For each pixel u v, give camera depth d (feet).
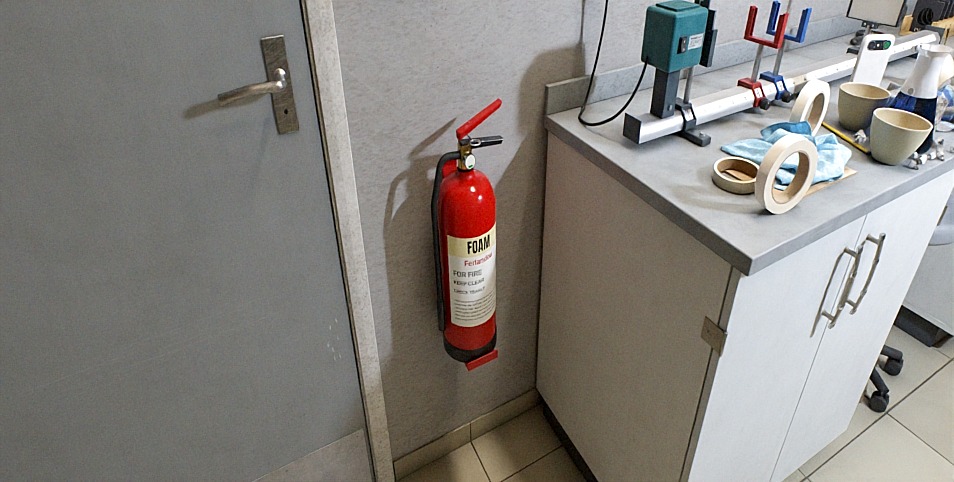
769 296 3.017
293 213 3.529
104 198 2.941
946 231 4.665
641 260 3.477
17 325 2.976
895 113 3.410
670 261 3.216
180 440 3.771
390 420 4.741
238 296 3.563
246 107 3.123
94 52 2.666
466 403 5.172
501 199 4.377
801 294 3.232
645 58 3.527
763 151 3.359
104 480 3.602
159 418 3.624
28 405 3.172
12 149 2.659
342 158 3.496
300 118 3.306
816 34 5.535
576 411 4.778
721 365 3.054
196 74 2.926
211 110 3.035
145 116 2.884
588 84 4.242
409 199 3.933
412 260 4.167
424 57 3.552
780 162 2.762
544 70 4.083
